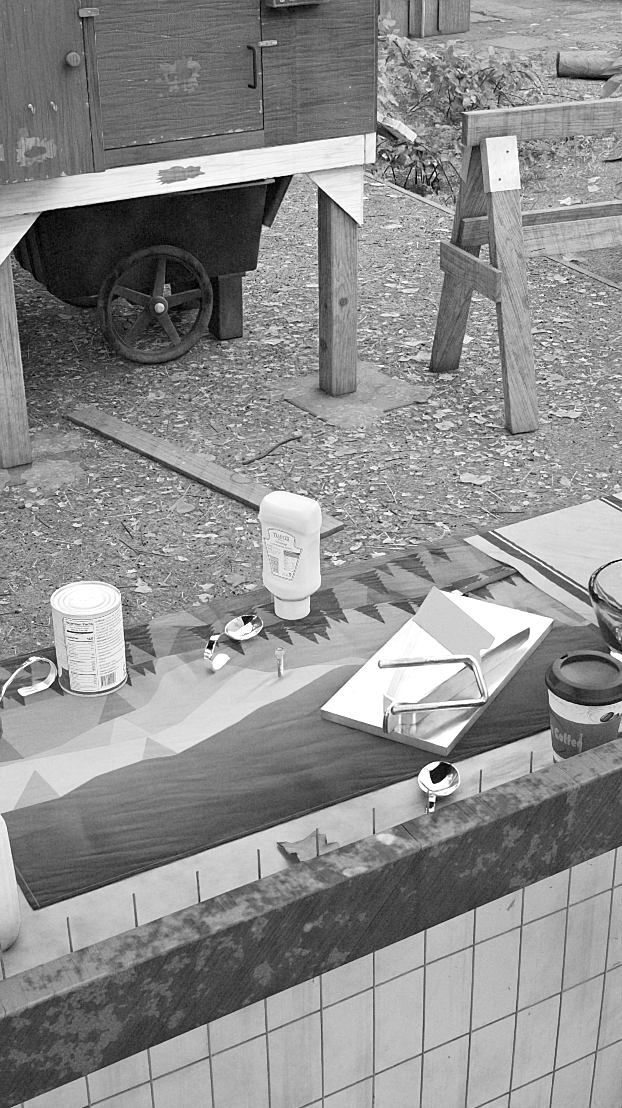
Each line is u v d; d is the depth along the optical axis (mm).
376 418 4538
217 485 4093
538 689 1647
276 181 4999
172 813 1461
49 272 4810
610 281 5667
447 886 1213
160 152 4026
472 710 1590
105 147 3946
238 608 1810
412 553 1929
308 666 1693
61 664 1640
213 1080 1343
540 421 4507
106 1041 1097
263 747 1557
